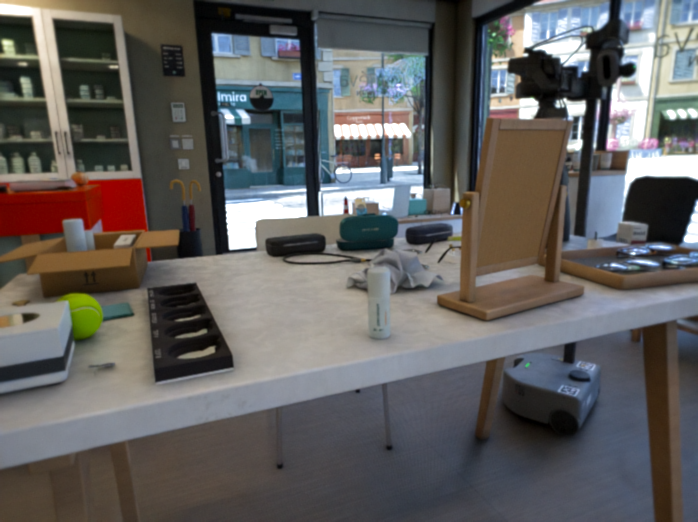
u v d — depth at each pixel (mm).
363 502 1400
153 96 3849
